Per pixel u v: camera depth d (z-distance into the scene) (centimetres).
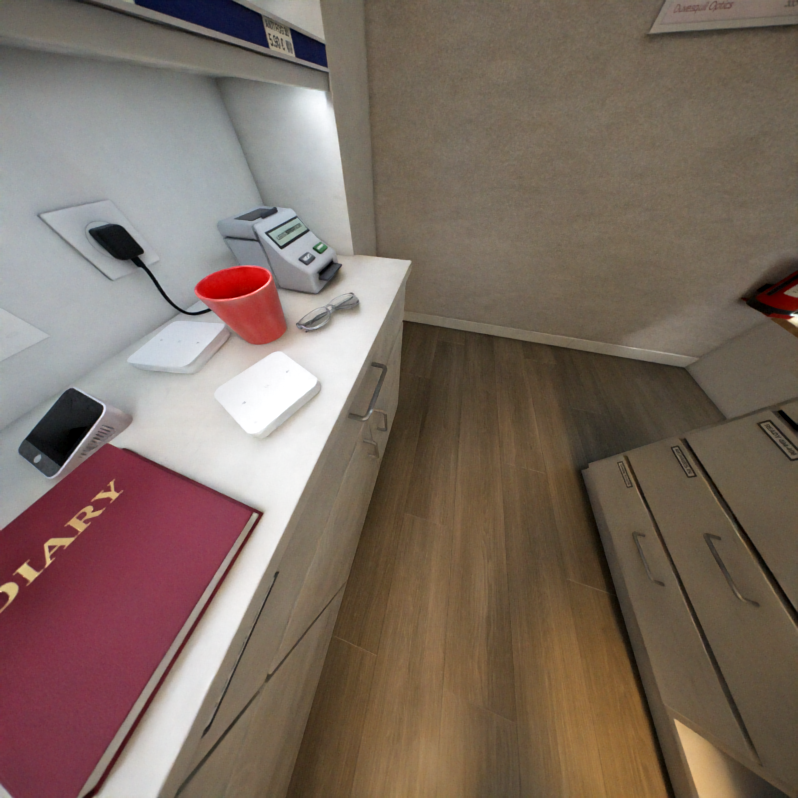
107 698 12.6
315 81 32.5
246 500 20.9
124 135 29.9
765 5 60.0
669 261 108.7
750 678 45.6
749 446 52.5
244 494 21.2
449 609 76.1
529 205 106.6
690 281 112.7
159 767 12.3
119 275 31.7
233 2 20.3
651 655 62.0
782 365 108.5
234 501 20.6
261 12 22.6
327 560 41.3
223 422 26.2
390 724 61.6
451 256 135.2
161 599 15.2
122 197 30.9
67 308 28.4
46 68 23.7
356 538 73.5
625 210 99.0
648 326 135.8
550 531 90.3
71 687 12.9
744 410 117.8
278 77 26.7
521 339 167.6
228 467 22.8
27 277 25.2
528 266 127.8
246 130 42.9
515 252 124.0
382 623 74.0
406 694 64.9
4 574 16.1
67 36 13.0
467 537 89.1
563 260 120.7
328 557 41.5
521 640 71.5
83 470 20.8
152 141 32.6
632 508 75.3
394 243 138.4
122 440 24.8
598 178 93.7
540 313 148.4
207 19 18.8
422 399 132.9
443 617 74.8
